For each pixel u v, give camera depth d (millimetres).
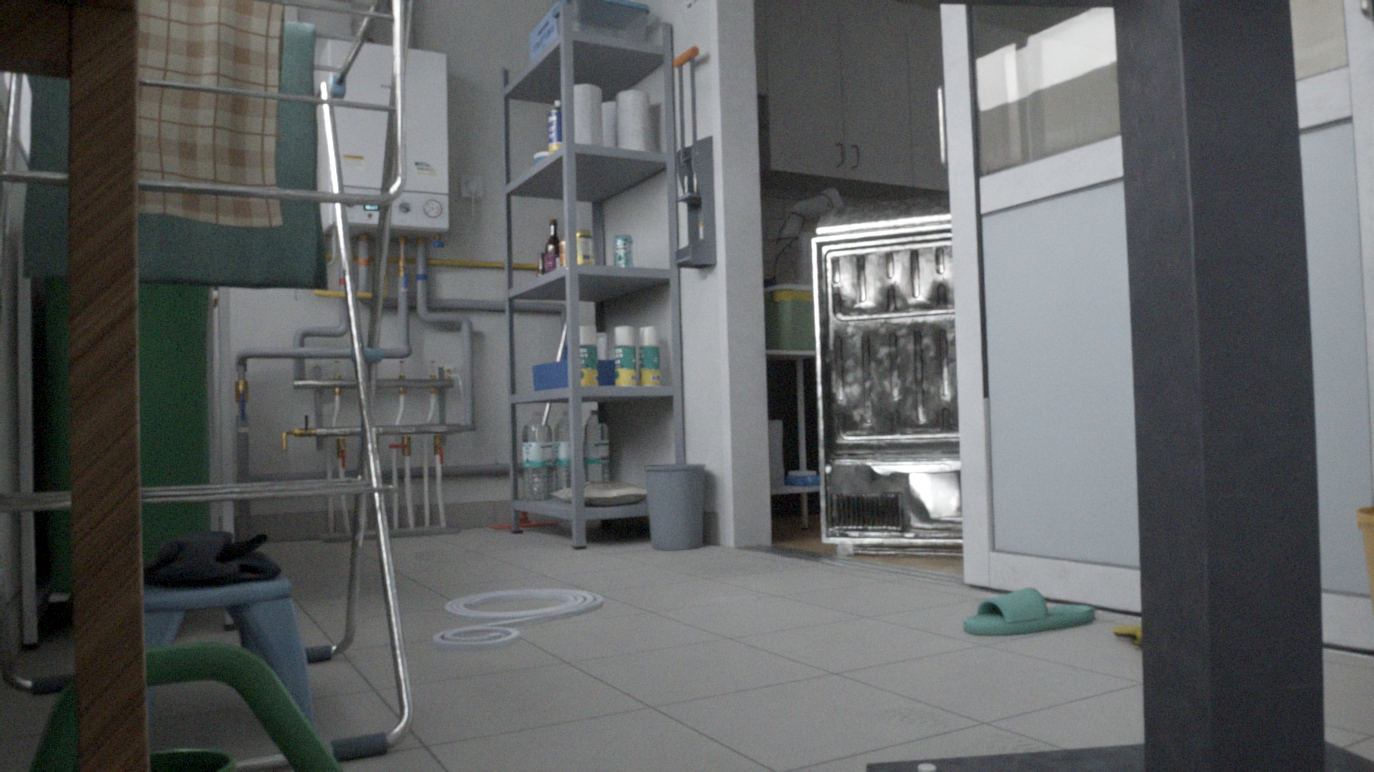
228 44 1125
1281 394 758
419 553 3044
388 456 3661
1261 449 756
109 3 467
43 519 2214
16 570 1769
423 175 3526
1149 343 823
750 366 3004
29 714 1312
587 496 3116
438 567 2716
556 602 2117
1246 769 748
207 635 1841
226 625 1878
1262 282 760
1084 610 1722
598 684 1427
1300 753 751
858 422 2681
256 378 3451
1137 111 828
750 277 3016
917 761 1024
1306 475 758
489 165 3889
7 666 1376
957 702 1276
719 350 3025
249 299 3449
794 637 1702
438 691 1409
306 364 3534
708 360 3084
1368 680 1281
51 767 569
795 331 3194
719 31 2996
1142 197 826
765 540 3006
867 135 4384
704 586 2273
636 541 3209
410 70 3519
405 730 1147
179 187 1030
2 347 1657
